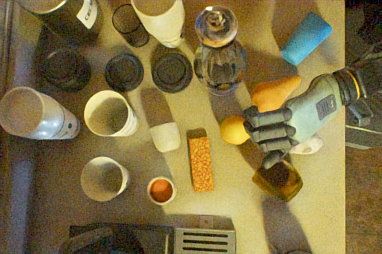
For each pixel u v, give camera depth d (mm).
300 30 796
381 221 1612
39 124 688
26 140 843
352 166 1649
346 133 1451
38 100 714
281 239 809
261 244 813
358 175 1643
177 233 813
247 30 865
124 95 884
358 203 1631
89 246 741
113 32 904
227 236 800
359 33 1441
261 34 860
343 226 797
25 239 849
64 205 874
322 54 839
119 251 699
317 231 802
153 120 870
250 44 861
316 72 837
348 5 1681
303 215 809
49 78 840
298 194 815
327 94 633
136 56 890
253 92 801
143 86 881
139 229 735
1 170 773
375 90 649
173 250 834
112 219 857
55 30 824
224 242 800
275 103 783
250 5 870
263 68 852
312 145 778
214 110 855
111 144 876
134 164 864
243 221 823
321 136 822
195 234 809
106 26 907
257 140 654
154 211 848
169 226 827
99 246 738
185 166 850
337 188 807
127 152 869
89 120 761
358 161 1649
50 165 888
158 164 858
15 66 795
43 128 711
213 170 842
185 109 863
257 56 856
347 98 642
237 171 835
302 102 618
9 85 790
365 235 1614
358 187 1637
